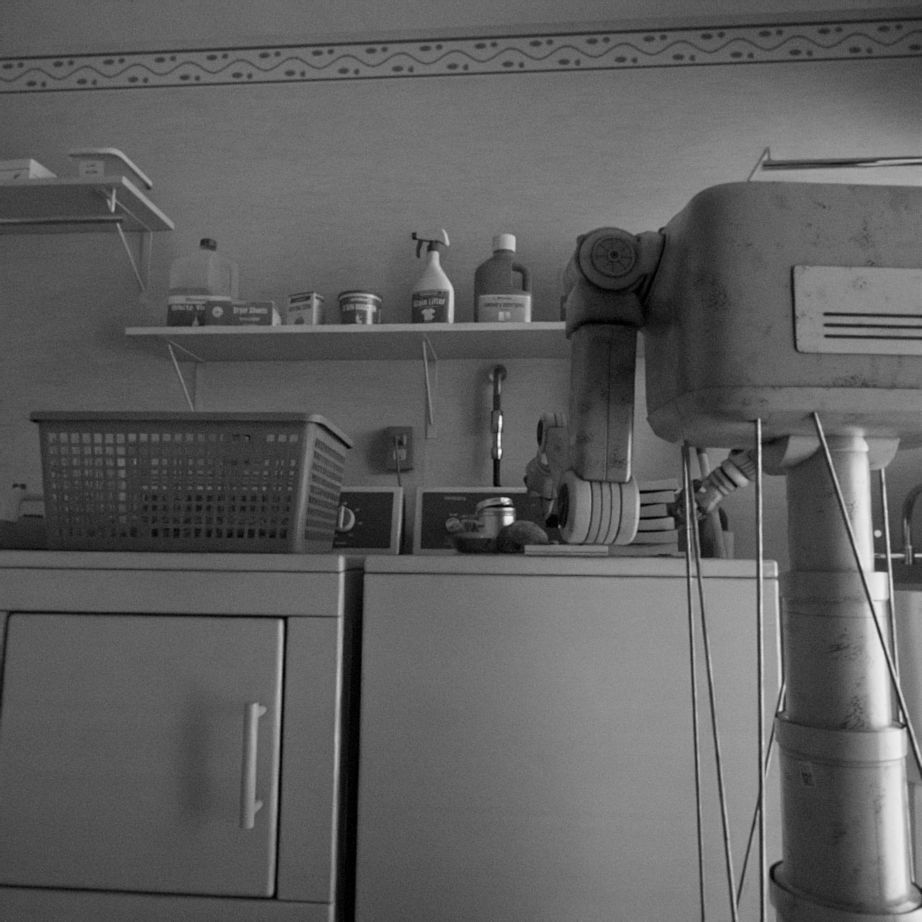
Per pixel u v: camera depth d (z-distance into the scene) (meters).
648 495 1.517
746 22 2.231
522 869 1.267
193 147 2.328
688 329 0.938
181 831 1.303
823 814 0.920
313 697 1.318
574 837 1.266
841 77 2.189
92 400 2.259
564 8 2.221
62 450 1.582
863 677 0.932
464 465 2.146
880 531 2.035
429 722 1.307
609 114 2.232
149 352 2.262
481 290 1.981
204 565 1.360
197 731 1.321
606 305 1.001
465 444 2.153
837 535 0.964
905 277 0.920
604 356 1.001
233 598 1.349
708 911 1.236
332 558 1.344
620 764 1.274
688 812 1.256
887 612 1.451
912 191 0.945
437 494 1.972
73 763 1.332
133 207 2.148
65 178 2.018
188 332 1.961
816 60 2.200
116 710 1.337
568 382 2.150
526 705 1.297
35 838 1.322
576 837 1.266
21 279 2.323
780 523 2.058
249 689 1.322
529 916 1.257
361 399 2.193
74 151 2.071
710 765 1.262
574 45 2.266
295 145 2.302
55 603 1.375
